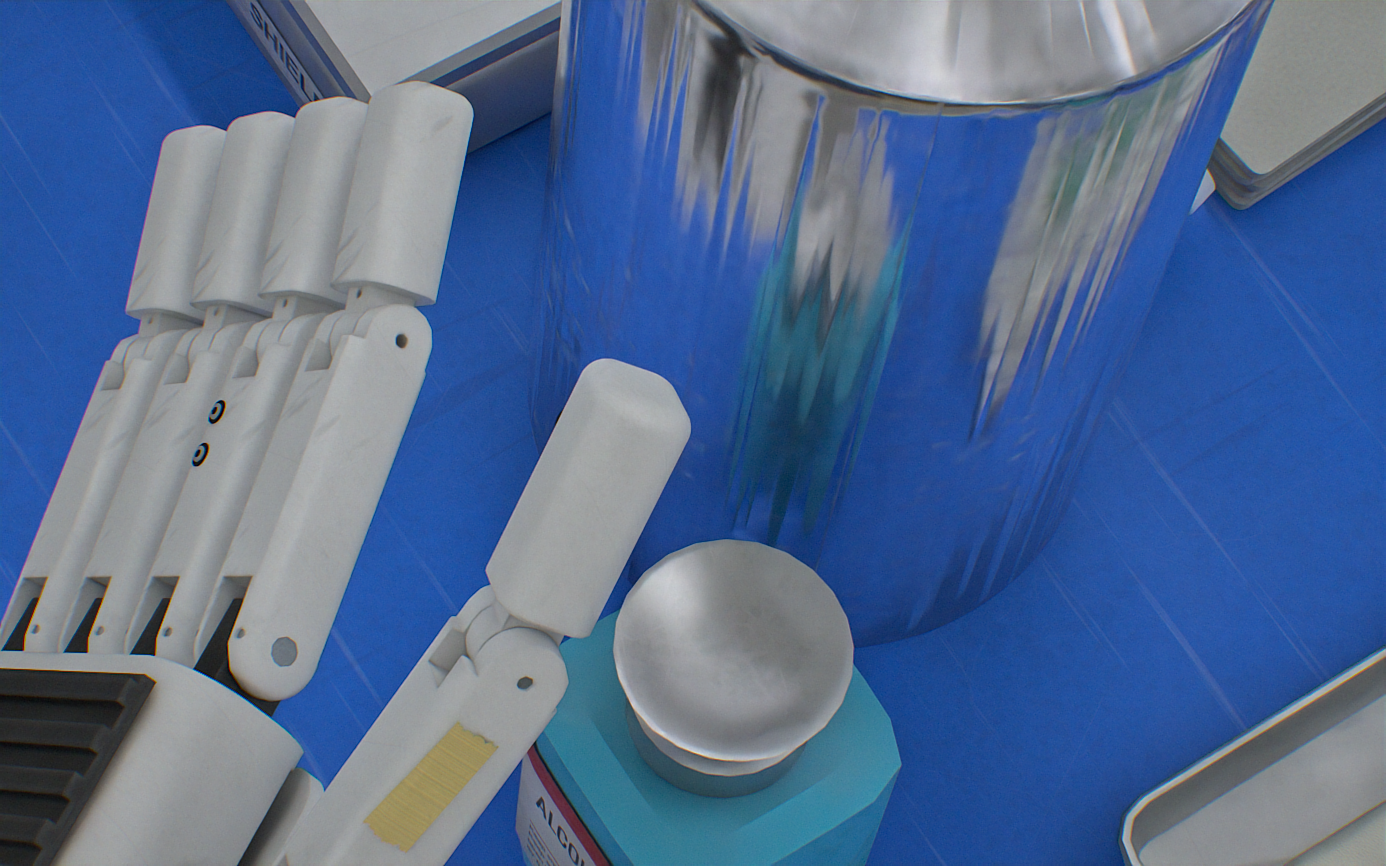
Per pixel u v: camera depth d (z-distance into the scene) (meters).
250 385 0.516
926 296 0.636
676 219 0.643
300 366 0.507
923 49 0.578
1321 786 0.763
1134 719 0.771
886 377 0.662
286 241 0.522
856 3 0.578
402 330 0.502
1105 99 0.587
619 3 0.612
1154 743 0.769
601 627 0.687
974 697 0.770
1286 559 0.790
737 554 0.661
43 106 0.815
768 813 0.668
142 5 0.829
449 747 0.424
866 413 0.675
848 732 0.677
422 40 0.779
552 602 0.420
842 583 0.741
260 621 0.488
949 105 0.581
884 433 0.682
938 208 0.609
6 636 0.544
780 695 0.651
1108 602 0.782
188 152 0.555
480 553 0.776
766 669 0.654
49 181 0.807
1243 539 0.792
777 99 0.593
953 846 0.755
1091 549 0.788
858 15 0.579
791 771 0.672
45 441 0.779
